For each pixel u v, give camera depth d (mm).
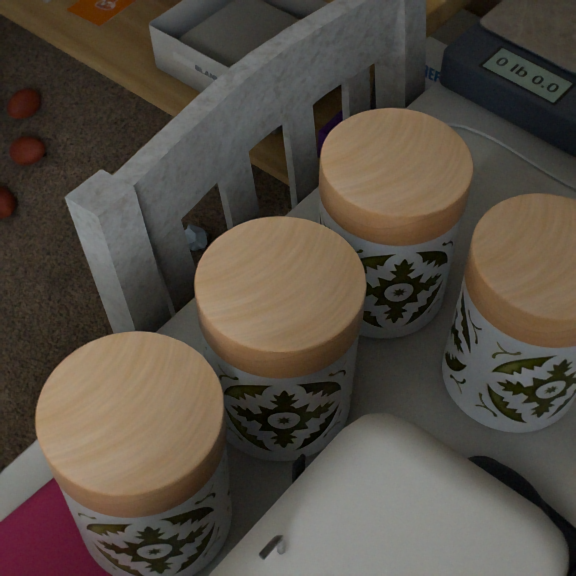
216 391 503
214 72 1595
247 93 706
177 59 1645
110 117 1922
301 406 575
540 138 820
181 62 1642
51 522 602
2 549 590
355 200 590
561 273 555
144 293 684
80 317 1611
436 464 337
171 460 478
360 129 630
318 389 568
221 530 574
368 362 682
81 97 1961
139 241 653
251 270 555
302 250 565
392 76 856
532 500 579
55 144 1873
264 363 532
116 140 1880
